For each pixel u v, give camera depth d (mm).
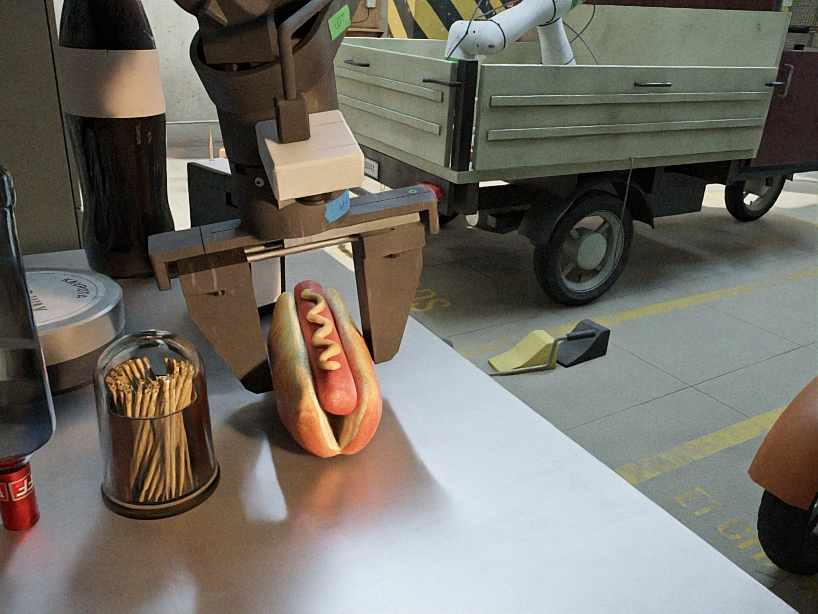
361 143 2697
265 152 267
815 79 3004
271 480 339
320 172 265
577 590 284
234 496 327
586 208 2562
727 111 2644
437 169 2251
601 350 2353
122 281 560
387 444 372
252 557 292
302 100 258
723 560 305
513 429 392
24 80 1301
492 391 429
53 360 390
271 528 308
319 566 289
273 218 333
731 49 2869
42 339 382
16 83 1297
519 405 416
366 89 2548
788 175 4128
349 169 268
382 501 329
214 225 361
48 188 1390
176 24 5918
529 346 2251
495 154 2170
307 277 590
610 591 285
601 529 319
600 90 2288
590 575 292
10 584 272
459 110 2092
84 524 305
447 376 444
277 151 265
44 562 283
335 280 587
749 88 2659
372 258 367
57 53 1314
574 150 2329
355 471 349
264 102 301
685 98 2492
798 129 3076
